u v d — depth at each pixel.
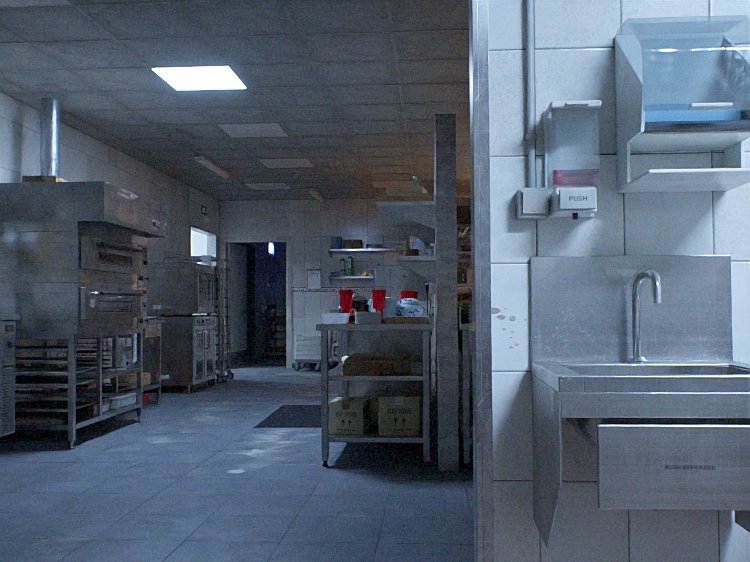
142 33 5.057
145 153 8.986
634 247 1.825
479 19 1.863
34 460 5.168
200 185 11.372
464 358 4.840
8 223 5.626
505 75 1.857
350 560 3.096
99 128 7.724
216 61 5.644
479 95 1.858
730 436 1.398
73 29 4.976
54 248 5.598
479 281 1.844
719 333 1.794
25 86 6.247
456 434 4.758
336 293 12.830
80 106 6.875
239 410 7.620
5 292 5.612
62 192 5.607
